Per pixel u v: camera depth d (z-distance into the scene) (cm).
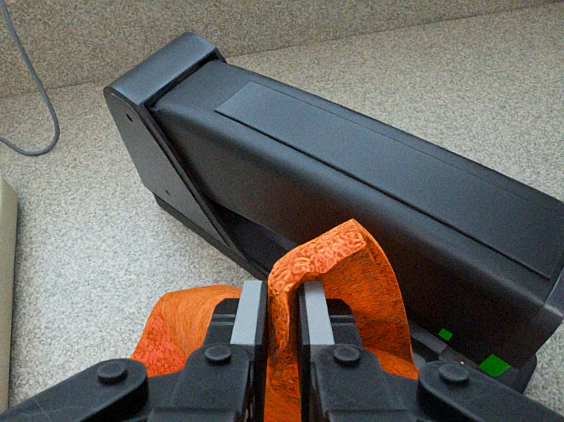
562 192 37.4
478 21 51.3
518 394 7.6
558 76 45.5
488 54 47.9
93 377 8.0
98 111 45.6
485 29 50.4
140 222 37.7
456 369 8.0
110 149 42.5
